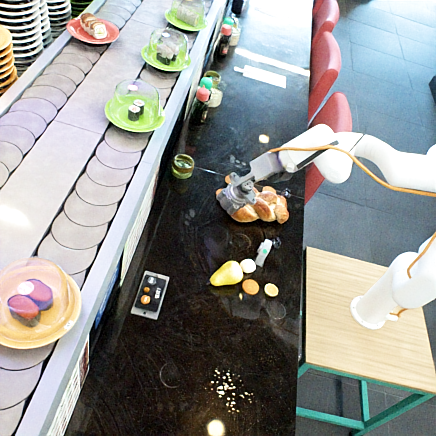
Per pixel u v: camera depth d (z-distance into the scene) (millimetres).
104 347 1029
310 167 1784
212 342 1105
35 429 601
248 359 1098
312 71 2325
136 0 1530
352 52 4224
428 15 5530
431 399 1964
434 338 2194
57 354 674
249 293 1225
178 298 1164
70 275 772
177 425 956
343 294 1502
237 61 2082
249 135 1719
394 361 1375
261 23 2429
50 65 1161
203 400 1005
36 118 1014
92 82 1151
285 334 1171
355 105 3556
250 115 1811
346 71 3922
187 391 1009
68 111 1052
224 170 1546
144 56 1248
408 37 4855
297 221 1467
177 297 1165
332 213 2624
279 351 1134
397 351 1402
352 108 3512
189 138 1615
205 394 1015
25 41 1160
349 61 4075
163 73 1269
